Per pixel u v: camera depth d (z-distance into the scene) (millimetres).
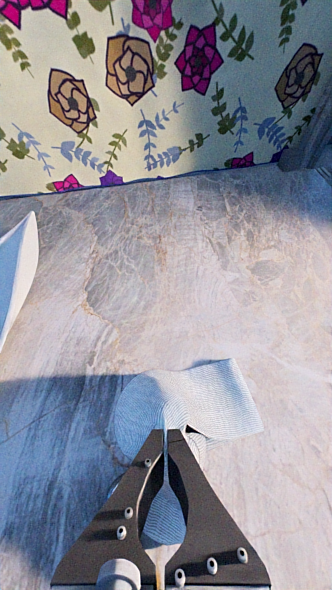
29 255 370
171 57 348
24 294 341
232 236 411
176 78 371
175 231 423
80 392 276
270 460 235
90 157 452
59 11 293
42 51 322
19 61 328
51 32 307
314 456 235
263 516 213
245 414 248
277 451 239
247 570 85
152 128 426
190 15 318
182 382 265
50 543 208
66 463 239
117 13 306
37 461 241
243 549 89
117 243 411
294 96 426
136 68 354
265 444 242
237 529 98
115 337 313
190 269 373
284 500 218
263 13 328
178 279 363
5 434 255
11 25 300
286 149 500
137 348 304
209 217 441
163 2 301
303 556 199
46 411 266
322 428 248
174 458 134
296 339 303
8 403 272
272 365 286
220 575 84
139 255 394
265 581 82
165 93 383
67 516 217
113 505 109
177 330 316
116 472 234
